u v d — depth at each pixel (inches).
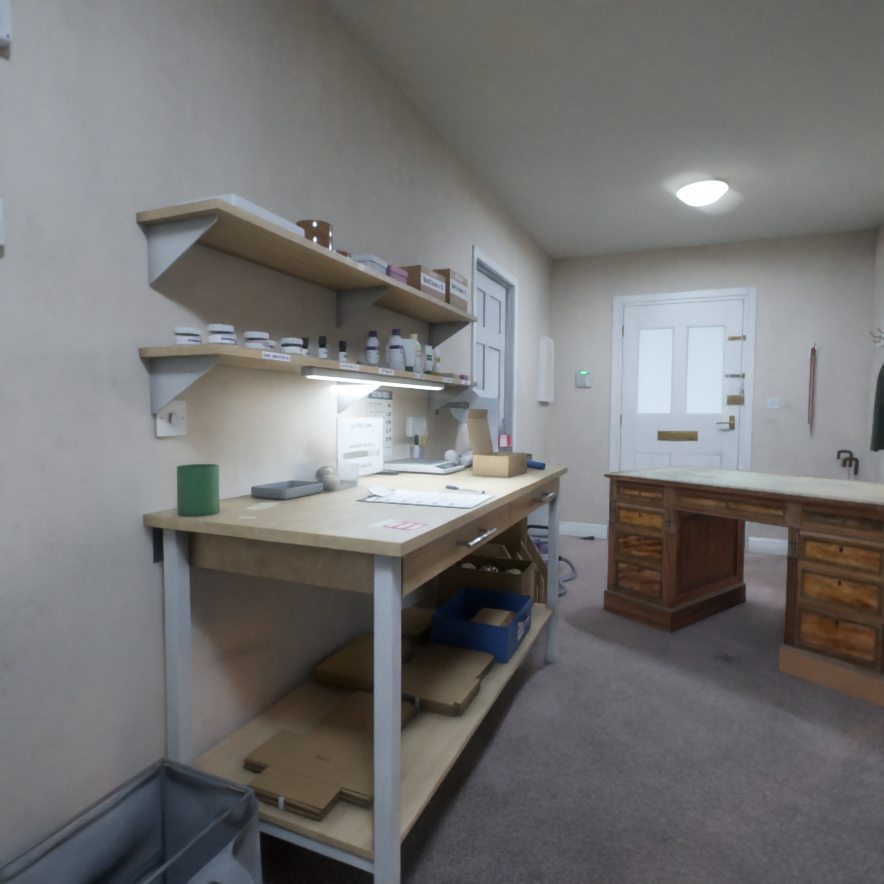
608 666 97.76
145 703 51.82
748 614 123.45
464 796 64.54
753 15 75.78
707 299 180.49
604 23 77.54
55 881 38.88
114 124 47.49
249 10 61.45
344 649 76.67
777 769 69.83
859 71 88.02
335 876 53.35
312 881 52.76
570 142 111.89
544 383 185.41
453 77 90.35
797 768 70.05
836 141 110.72
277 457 67.73
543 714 82.13
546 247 183.63
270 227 51.72
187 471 49.71
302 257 60.55
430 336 106.23
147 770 45.47
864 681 86.71
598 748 73.92
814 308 169.25
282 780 50.55
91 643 46.89
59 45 43.21
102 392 47.17
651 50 83.26
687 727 79.00
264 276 64.78
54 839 44.53
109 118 47.07
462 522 51.86
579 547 183.31
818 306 168.83
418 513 52.23
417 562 45.97
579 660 100.04
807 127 105.37
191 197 55.01
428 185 104.48
